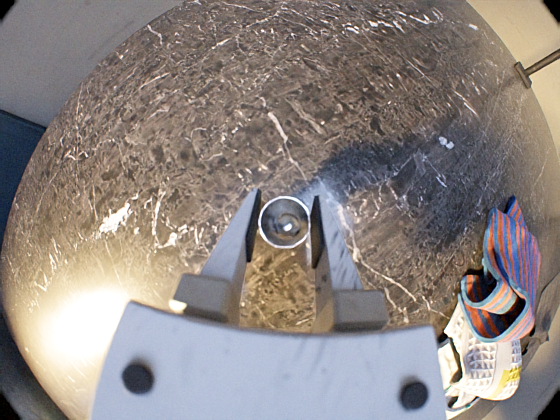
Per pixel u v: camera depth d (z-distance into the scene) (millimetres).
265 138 133
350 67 135
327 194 132
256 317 129
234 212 131
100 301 128
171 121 133
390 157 133
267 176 132
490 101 137
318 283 75
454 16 143
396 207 132
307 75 135
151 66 135
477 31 144
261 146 133
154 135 133
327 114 134
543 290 130
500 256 106
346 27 137
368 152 133
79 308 127
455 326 114
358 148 133
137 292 129
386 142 134
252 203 88
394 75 136
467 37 141
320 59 135
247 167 132
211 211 131
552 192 136
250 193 94
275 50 135
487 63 140
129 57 135
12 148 149
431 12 141
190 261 130
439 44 139
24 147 183
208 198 131
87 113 133
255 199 92
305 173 132
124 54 135
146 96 134
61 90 185
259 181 132
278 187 132
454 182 133
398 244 131
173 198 131
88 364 124
